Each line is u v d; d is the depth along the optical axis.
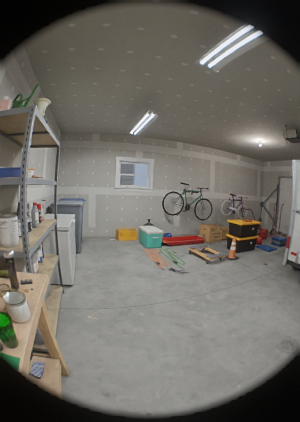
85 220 4.960
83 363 1.051
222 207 5.832
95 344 1.324
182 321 1.764
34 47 1.019
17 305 0.450
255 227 4.132
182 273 3.045
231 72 1.593
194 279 2.812
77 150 4.681
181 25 0.962
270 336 1.253
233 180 6.268
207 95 2.336
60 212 3.419
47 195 3.532
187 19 0.866
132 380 0.942
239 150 5.571
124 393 0.795
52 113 3.017
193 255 3.952
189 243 4.758
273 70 1.251
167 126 4.078
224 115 2.991
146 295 2.322
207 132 4.214
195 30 1.004
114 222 5.204
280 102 1.903
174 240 5.034
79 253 3.683
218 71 1.643
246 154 5.978
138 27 1.027
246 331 1.444
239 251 4.059
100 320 1.707
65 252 2.254
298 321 1.310
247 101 2.230
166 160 5.447
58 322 1.526
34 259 1.496
